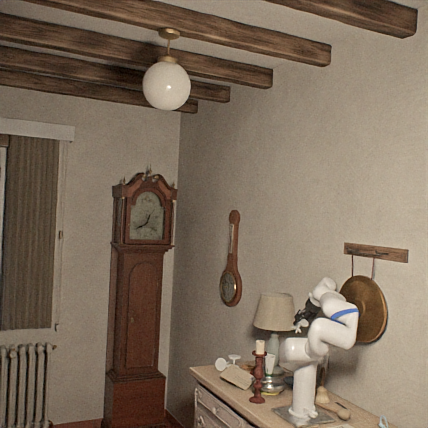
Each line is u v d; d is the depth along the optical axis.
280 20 2.366
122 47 2.703
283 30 2.492
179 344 4.296
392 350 2.202
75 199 4.078
